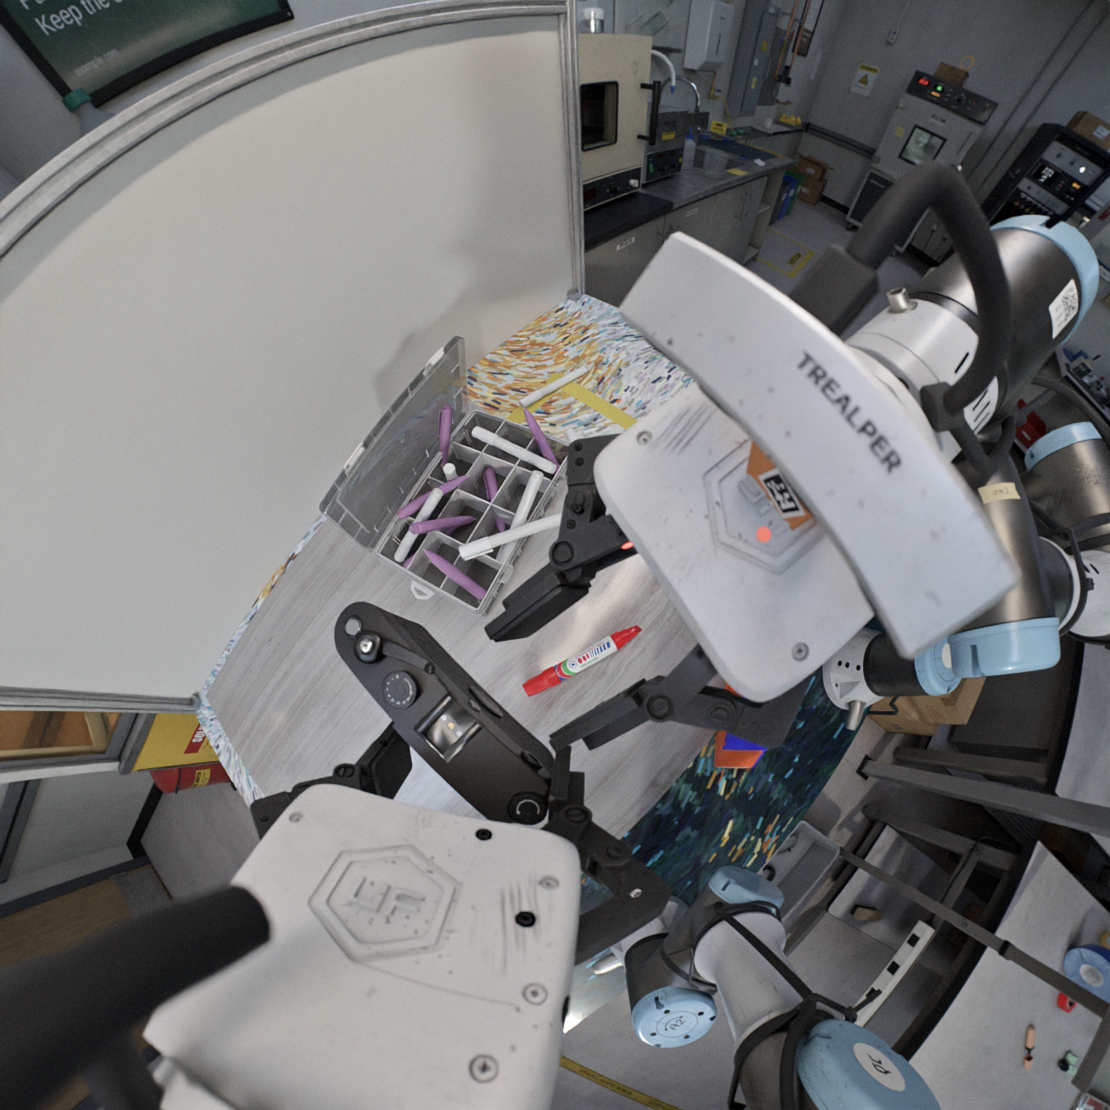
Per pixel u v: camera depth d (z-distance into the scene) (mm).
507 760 155
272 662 536
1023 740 575
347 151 212
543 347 671
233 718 511
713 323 58
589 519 150
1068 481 123
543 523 493
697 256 55
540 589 148
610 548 139
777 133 1495
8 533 145
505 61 208
